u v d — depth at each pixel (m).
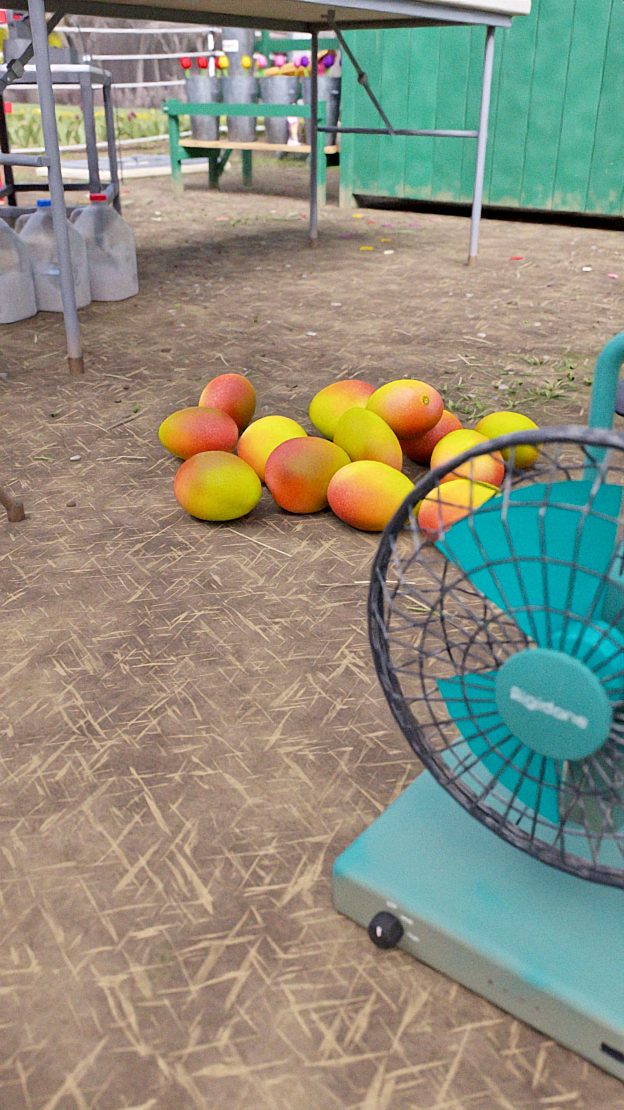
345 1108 0.493
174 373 1.778
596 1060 0.508
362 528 1.125
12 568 1.049
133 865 0.647
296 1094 0.499
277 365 1.834
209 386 1.400
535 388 1.703
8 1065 0.513
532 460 1.294
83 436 1.451
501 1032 0.533
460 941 0.543
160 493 1.247
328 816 0.693
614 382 0.514
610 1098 0.498
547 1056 0.520
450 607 0.975
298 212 4.184
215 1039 0.528
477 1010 0.546
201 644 0.907
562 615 0.502
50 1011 0.544
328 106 4.307
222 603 0.980
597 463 0.491
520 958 0.526
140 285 2.584
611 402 0.518
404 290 2.541
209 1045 0.525
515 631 0.933
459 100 3.807
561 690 0.465
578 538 0.434
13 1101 0.495
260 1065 0.514
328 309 2.311
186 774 0.734
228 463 1.132
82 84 2.939
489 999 0.546
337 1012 0.545
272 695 0.831
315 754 0.758
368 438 1.190
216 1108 0.492
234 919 0.606
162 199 4.629
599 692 0.453
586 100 3.506
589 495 0.473
